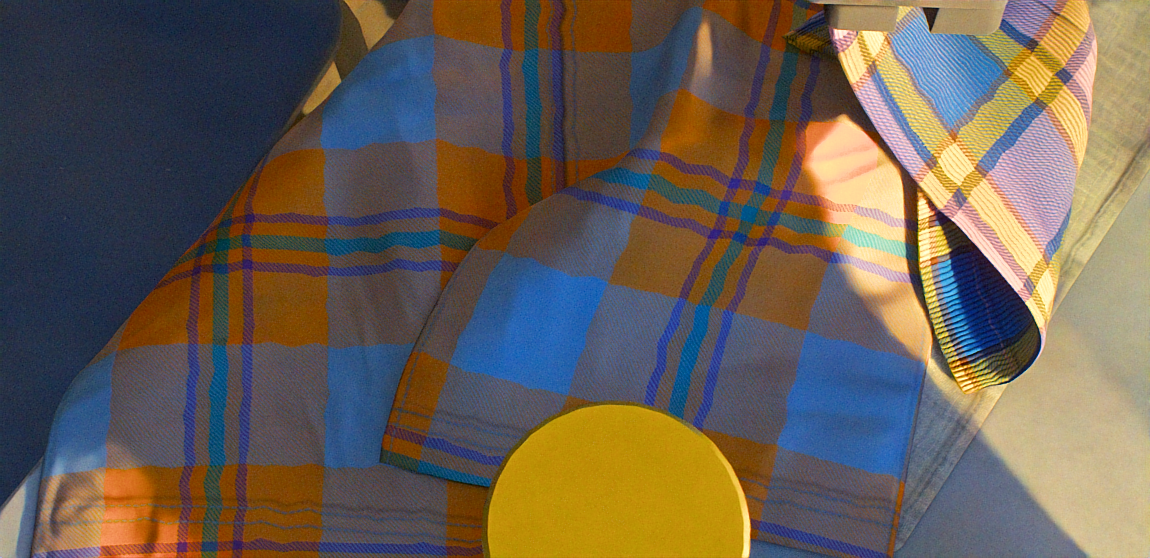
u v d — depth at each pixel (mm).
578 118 800
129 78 1131
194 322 767
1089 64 773
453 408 749
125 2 1148
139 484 746
